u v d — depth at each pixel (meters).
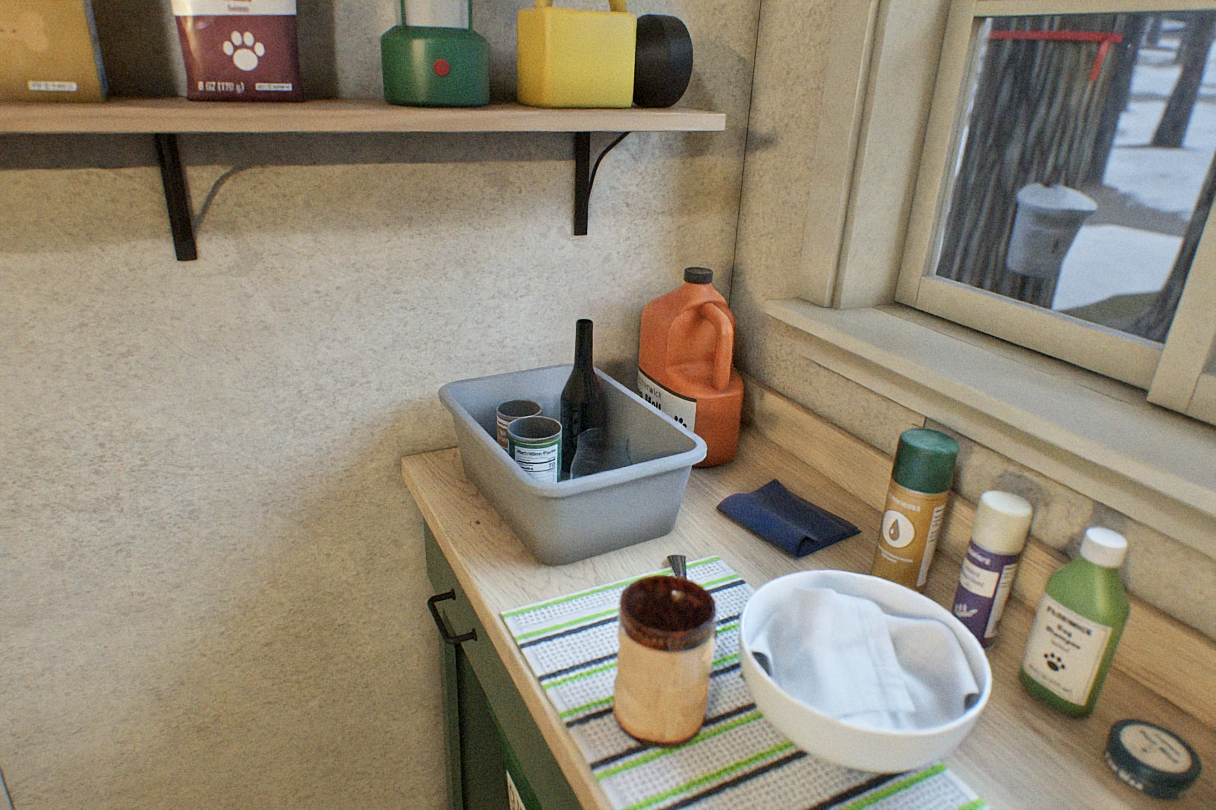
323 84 1.004
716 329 1.172
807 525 1.085
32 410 0.995
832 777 0.706
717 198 1.330
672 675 0.691
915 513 0.901
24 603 1.078
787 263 1.267
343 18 0.987
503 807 1.599
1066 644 0.769
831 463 1.214
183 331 1.039
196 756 1.285
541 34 0.947
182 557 1.152
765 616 0.809
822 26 1.124
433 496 1.133
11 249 0.924
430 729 1.486
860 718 0.696
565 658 0.833
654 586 0.751
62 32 0.755
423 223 1.126
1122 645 0.845
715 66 1.238
